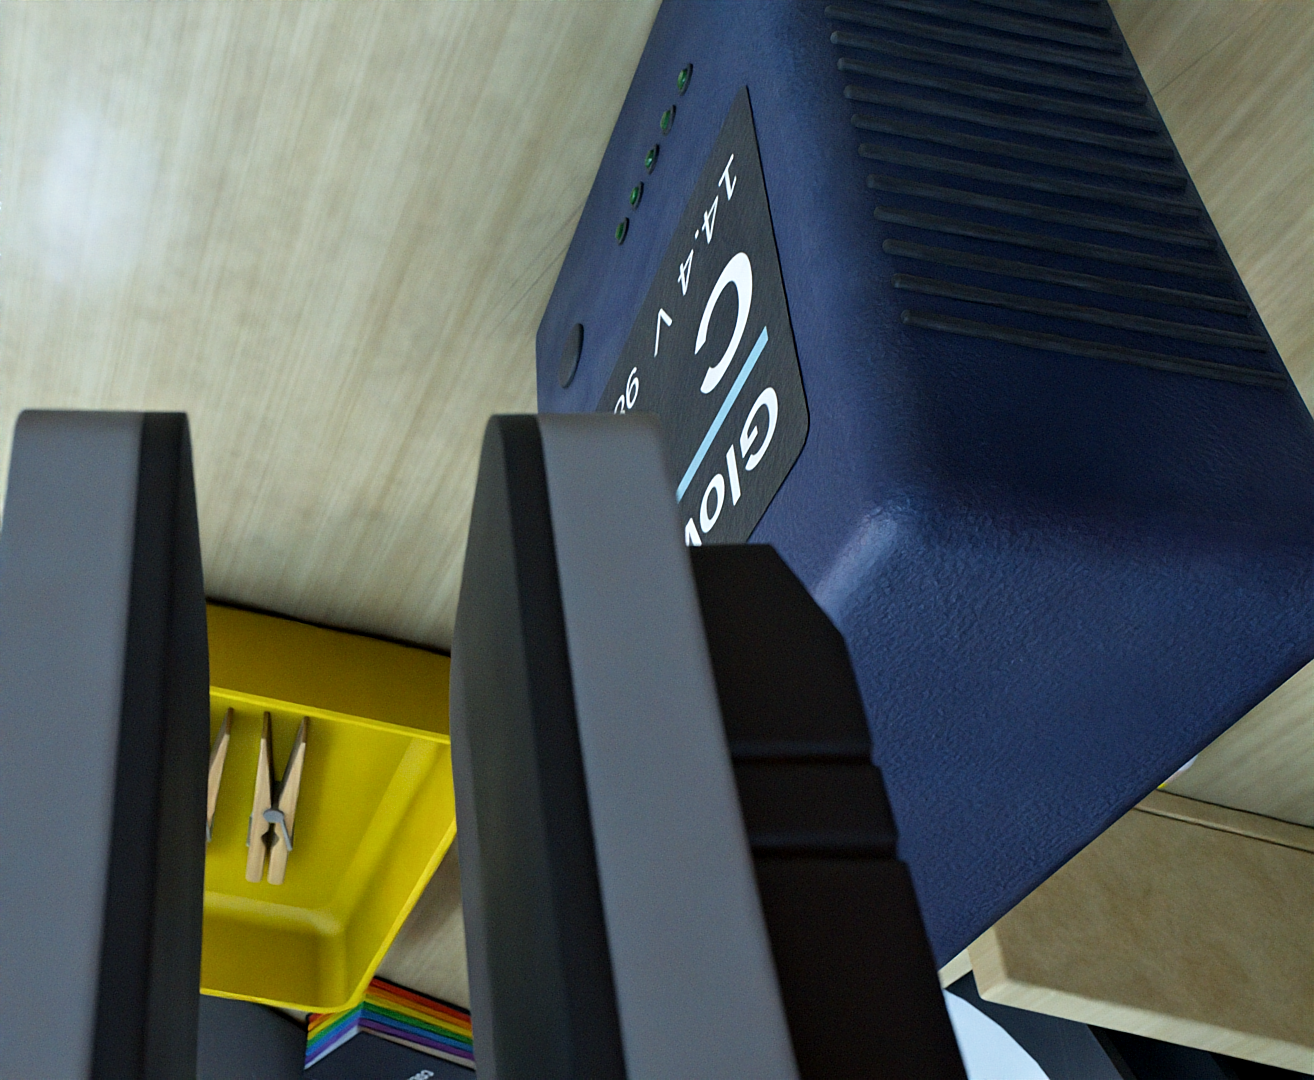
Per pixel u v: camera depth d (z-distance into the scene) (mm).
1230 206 268
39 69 257
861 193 160
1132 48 247
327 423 313
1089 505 135
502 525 57
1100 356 149
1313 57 248
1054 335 149
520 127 260
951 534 134
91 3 247
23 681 50
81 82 258
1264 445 145
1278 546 137
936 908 184
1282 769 393
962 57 181
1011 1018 383
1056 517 134
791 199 168
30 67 256
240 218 276
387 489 327
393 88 255
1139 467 139
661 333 206
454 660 74
